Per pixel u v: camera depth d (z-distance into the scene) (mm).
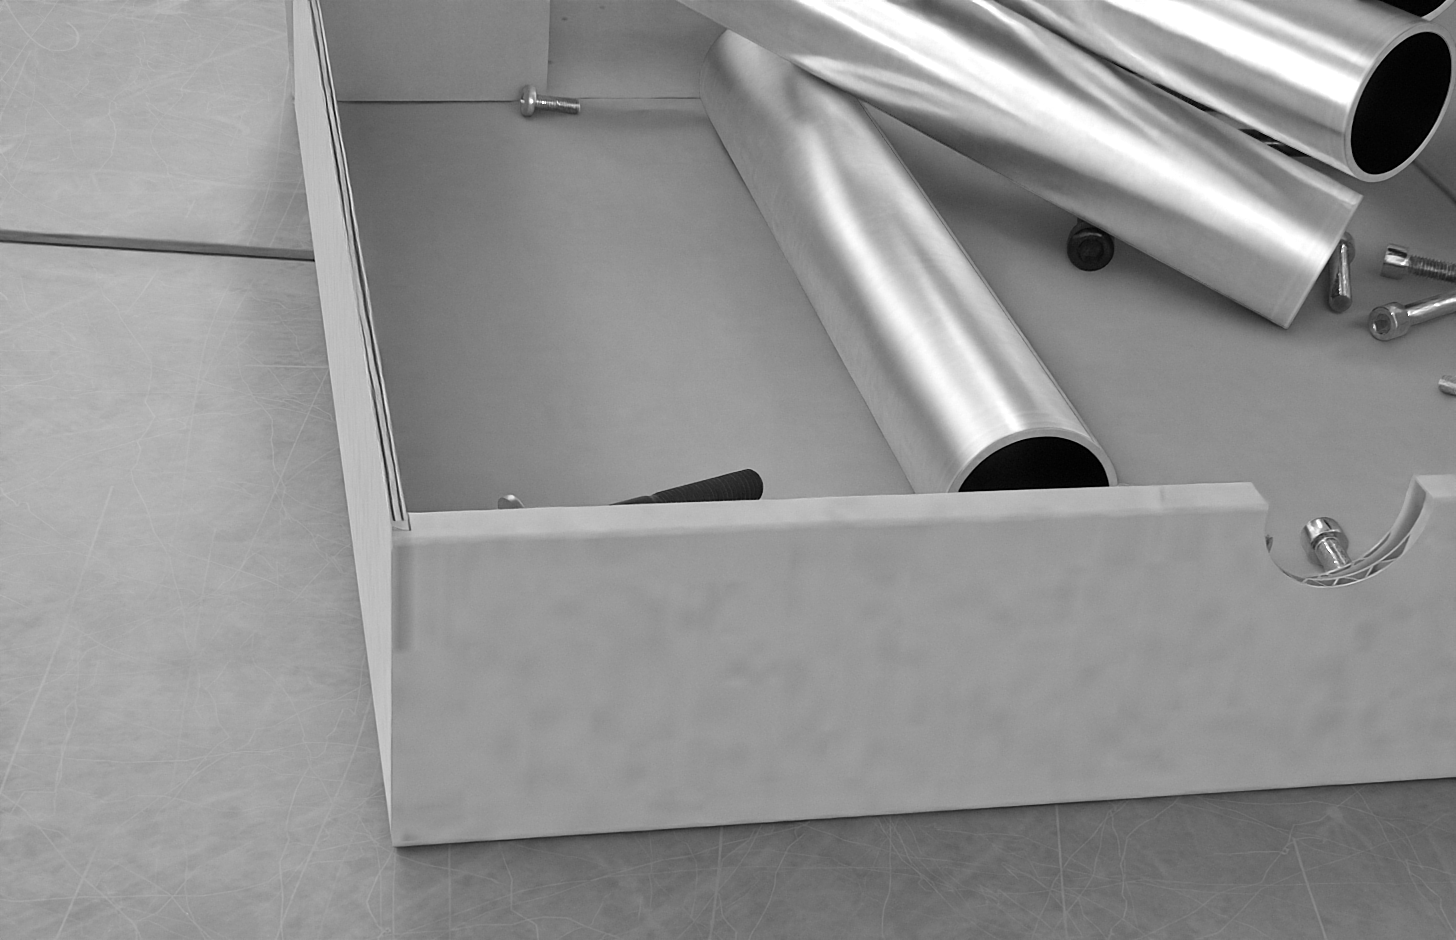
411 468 545
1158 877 447
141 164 683
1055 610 435
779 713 436
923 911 434
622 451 560
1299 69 571
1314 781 472
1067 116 625
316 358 593
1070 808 463
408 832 434
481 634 413
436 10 713
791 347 611
